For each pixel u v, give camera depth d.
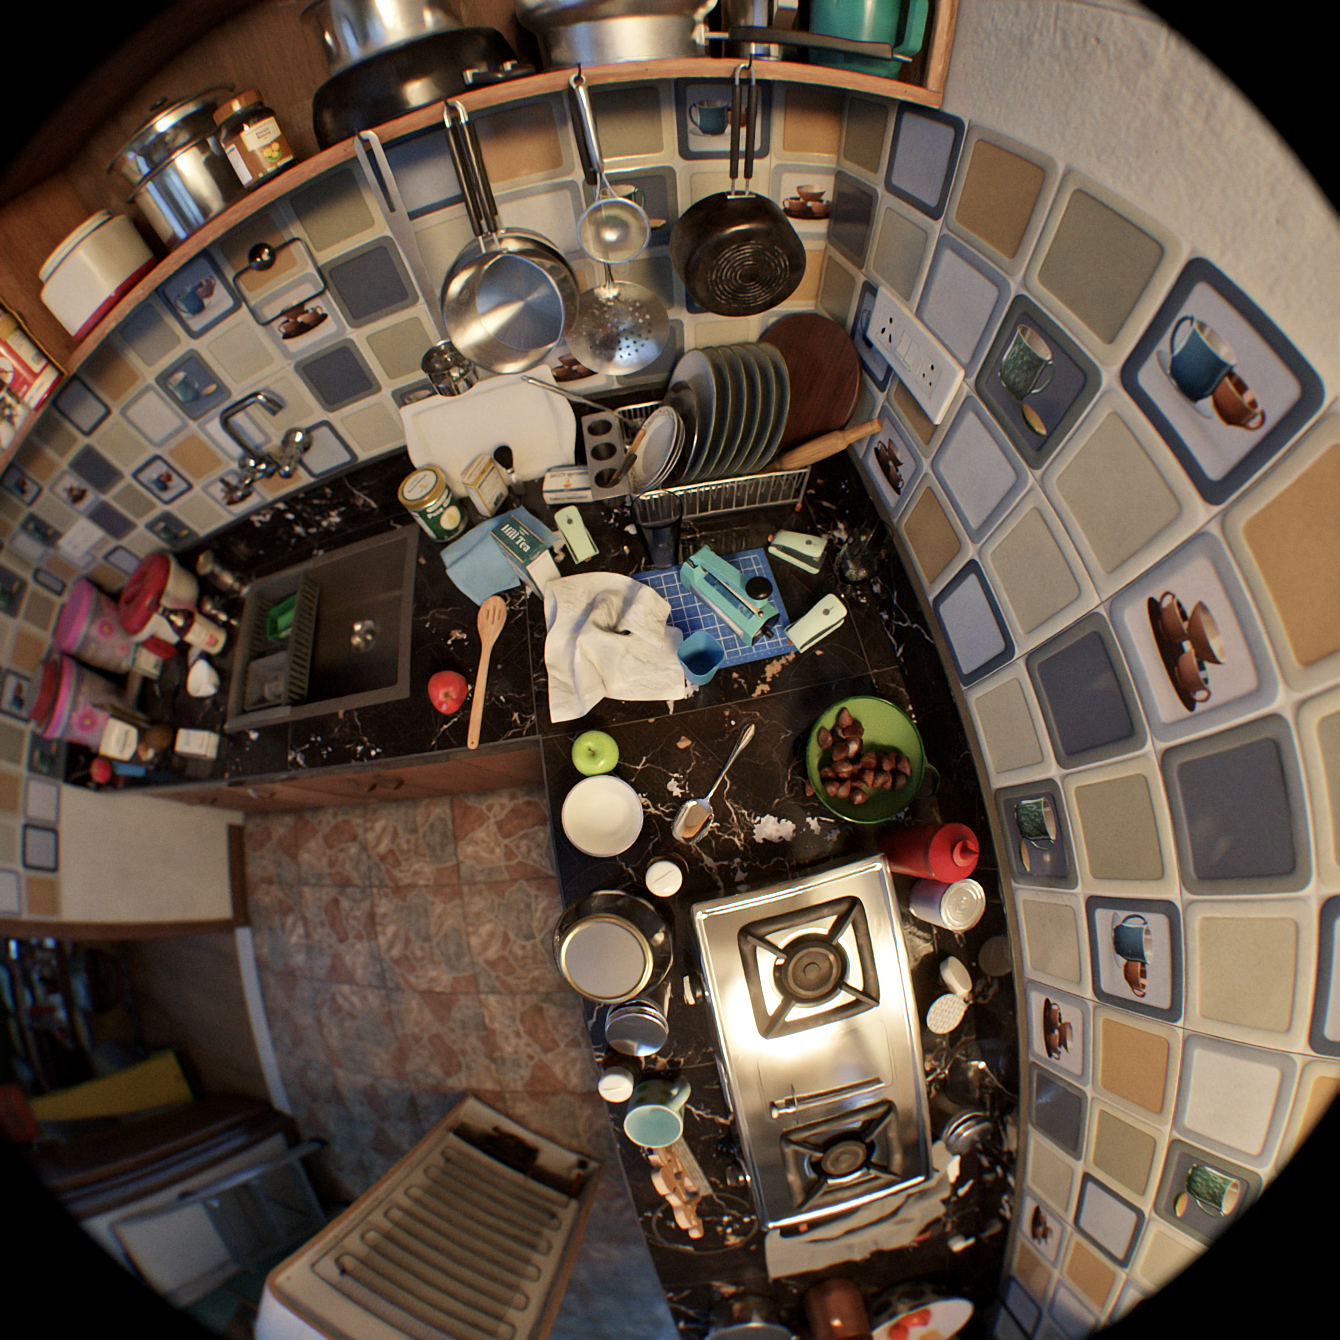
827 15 0.156
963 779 0.600
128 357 0.397
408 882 1.405
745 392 0.667
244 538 0.948
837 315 0.670
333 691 1.075
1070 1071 0.292
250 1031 1.140
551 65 0.219
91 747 0.810
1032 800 0.458
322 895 1.389
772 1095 0.459
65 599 0.754
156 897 0.925
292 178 0.219
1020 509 0.413
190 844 1.176
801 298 0.719
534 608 0.872
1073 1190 0.175
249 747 0.814
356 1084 1.090
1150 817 0.267
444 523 0.907
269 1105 0.982
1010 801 0.505
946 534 0.575
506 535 0.746
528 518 0.943
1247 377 0.107
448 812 1.492
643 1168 0.485
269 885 1.402
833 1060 0.471
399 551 1.016
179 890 1.044
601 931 0.476
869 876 0.568
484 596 0.875
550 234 0.547
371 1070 1.121
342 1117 1.019
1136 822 0.285
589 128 0.258
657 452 0.827
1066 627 0.381
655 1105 0.472
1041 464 0.361
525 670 0.828
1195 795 0.215
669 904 0.668
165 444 0.607
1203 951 0.168
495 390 0.819
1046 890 0.420
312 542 1.007
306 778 0.842
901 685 0.763
